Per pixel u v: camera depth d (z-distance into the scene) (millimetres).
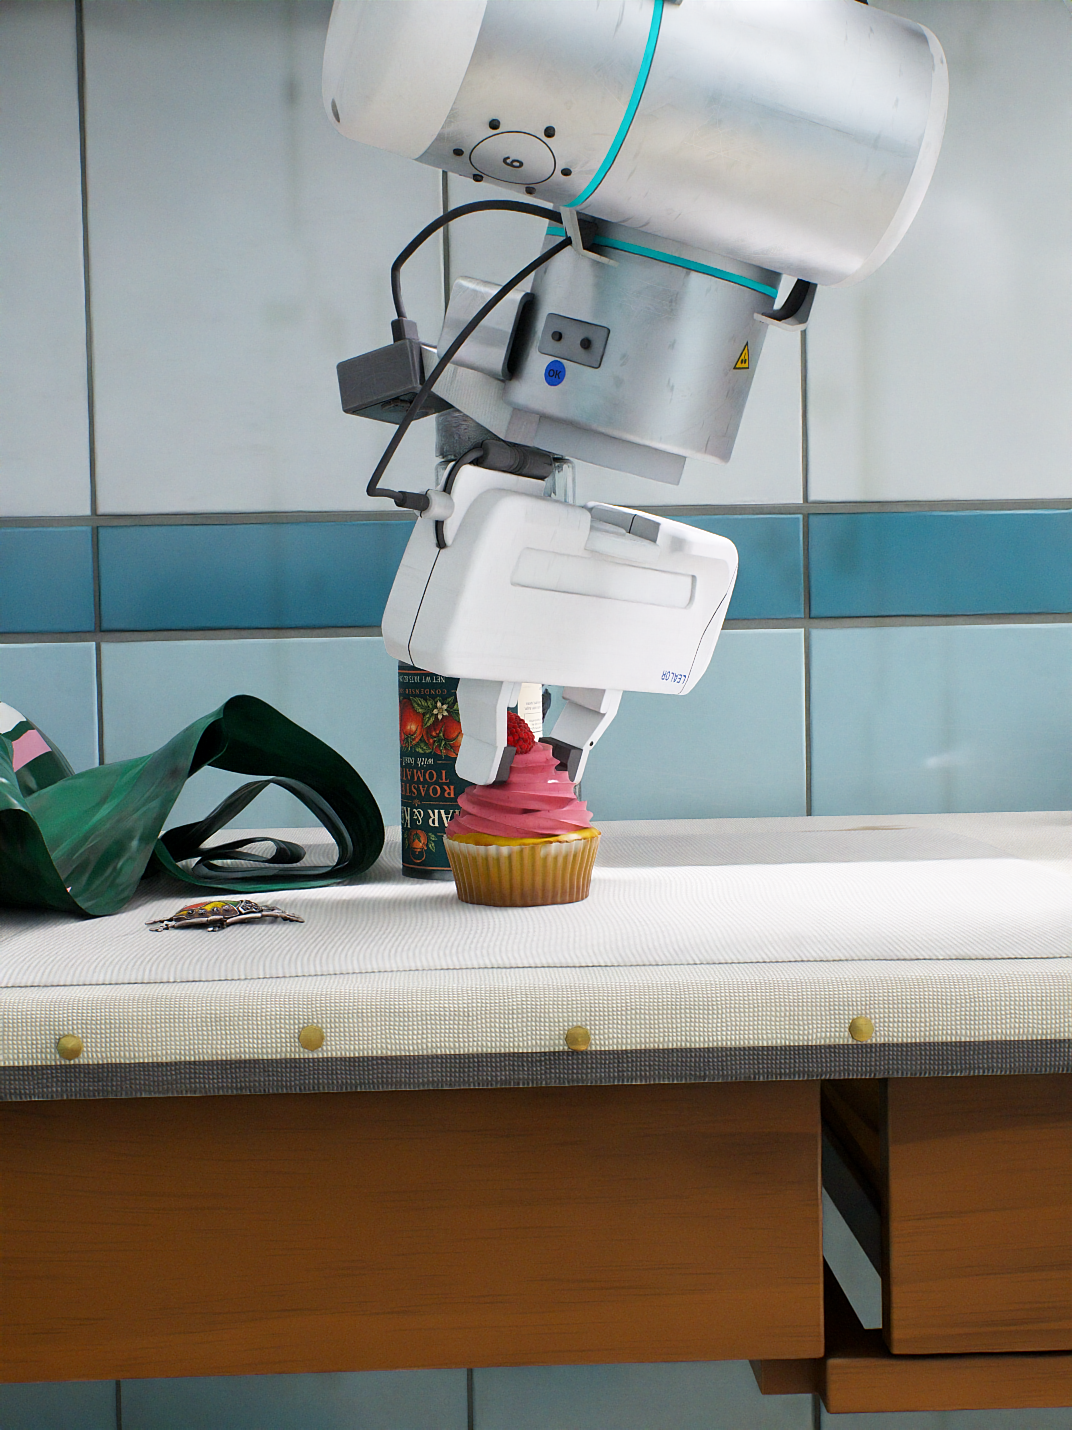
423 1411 1375
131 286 1335
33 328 1334
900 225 847
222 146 1333
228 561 1345
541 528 922
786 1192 823
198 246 1336
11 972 823
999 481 1359
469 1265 821
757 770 1363
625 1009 778
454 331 964
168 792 1016
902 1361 828
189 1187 816
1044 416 1358
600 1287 823
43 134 1329
